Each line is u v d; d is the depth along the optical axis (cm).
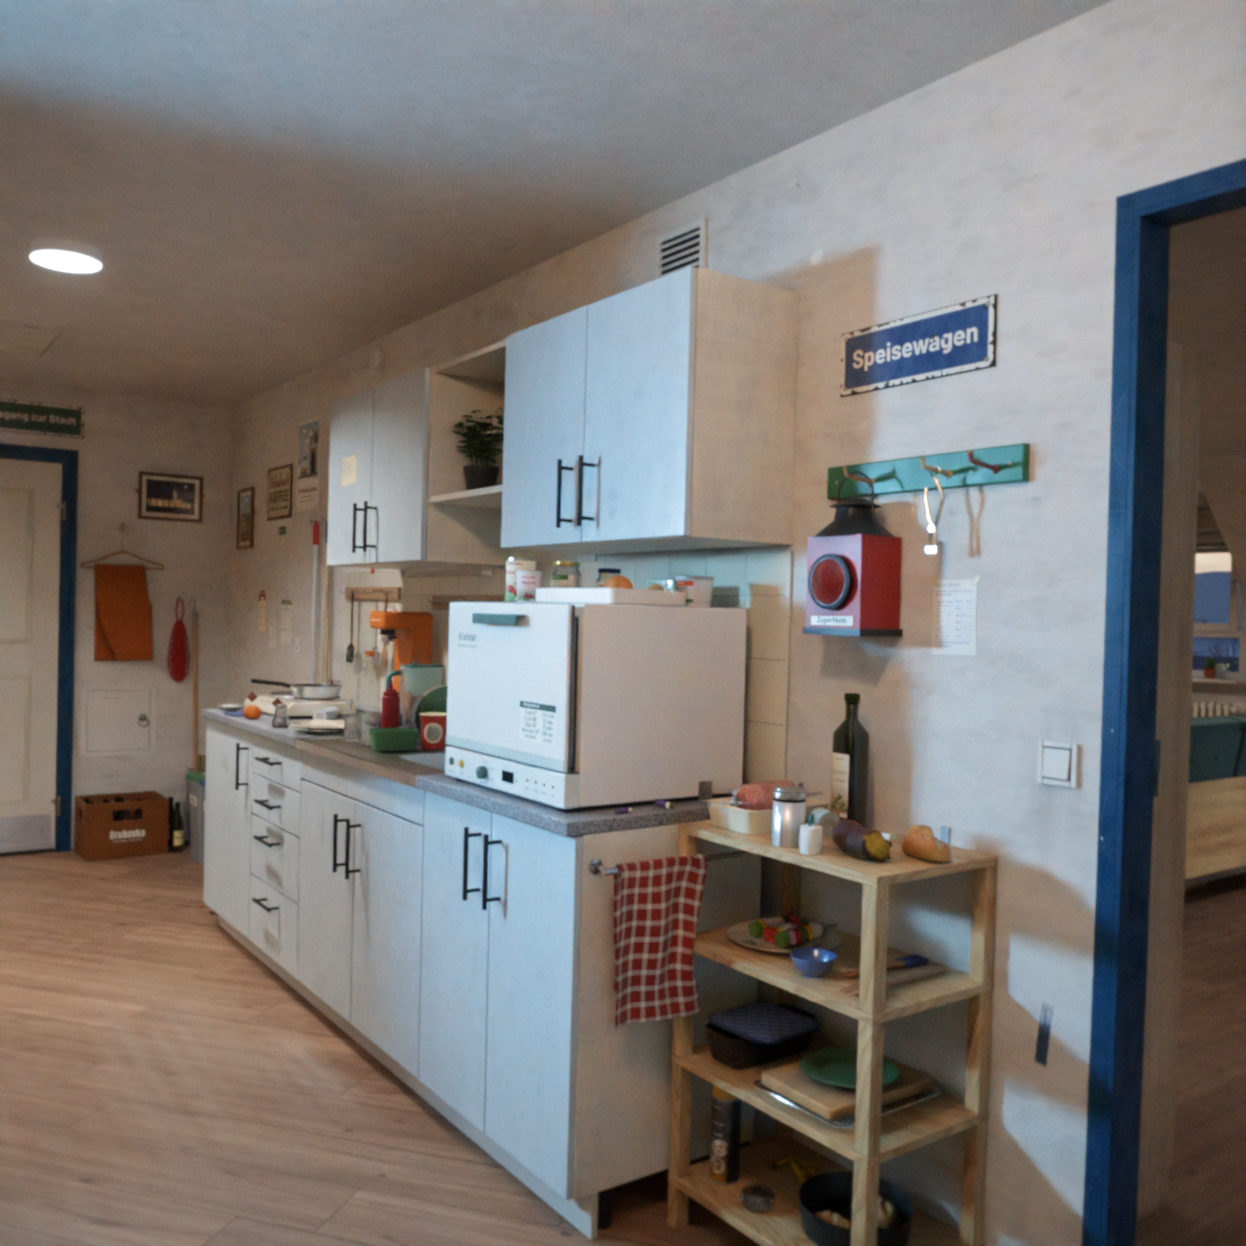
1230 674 798.9
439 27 208.4
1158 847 240.6
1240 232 303.7
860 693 238.6
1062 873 198.8
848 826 206.8
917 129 227.9
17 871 524.9
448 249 338.0
